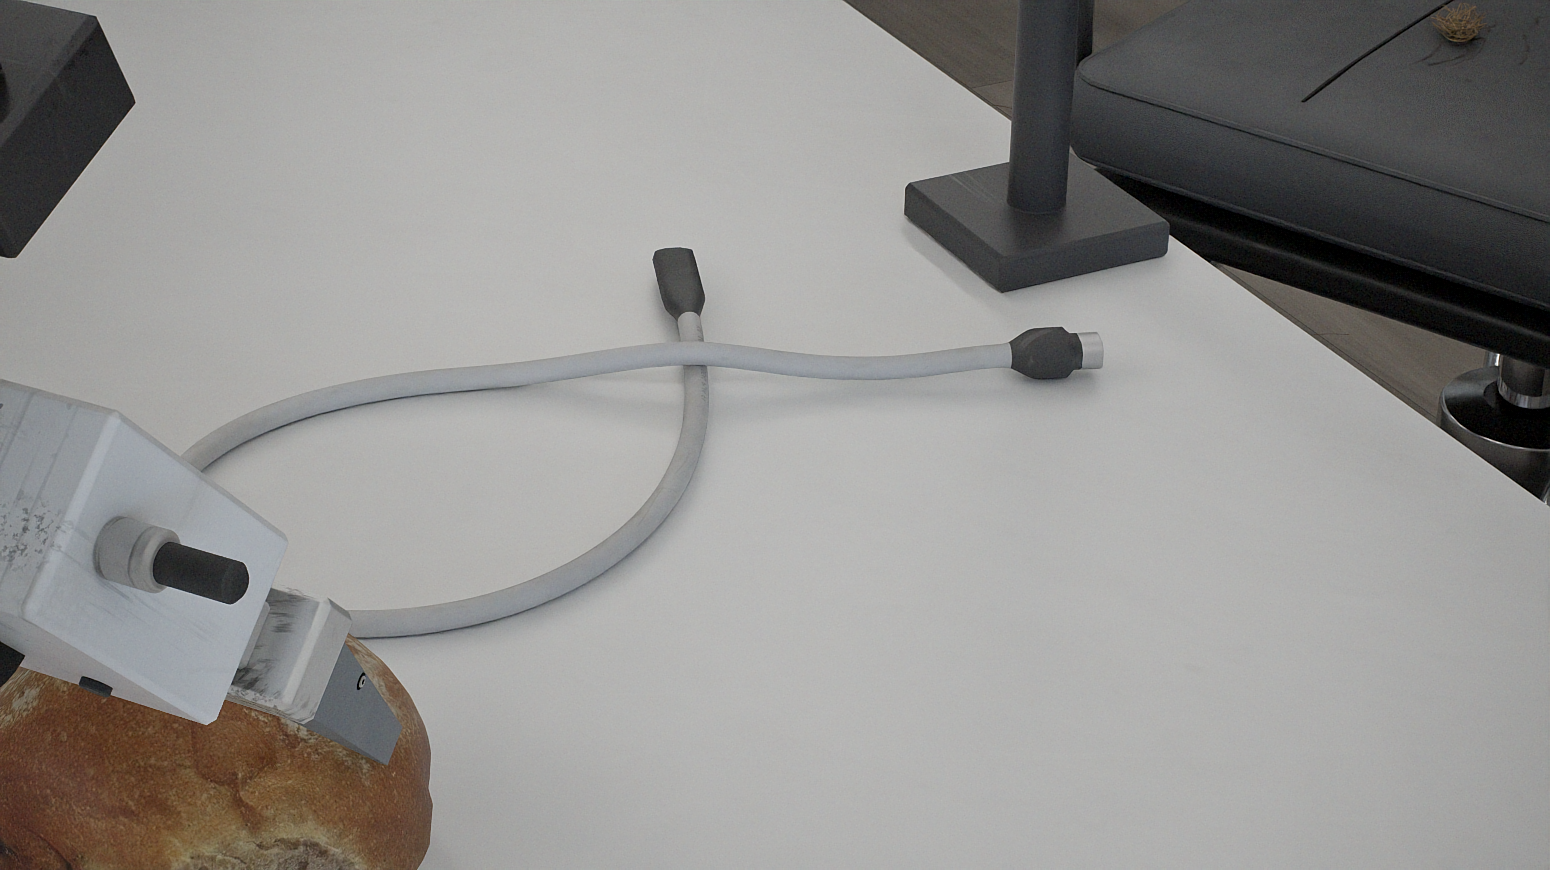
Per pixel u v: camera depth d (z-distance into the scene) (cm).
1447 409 212.1
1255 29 198.8
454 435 87.4
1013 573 81.7
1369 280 190.4
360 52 110.5
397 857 67.9
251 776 65.8
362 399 88.5
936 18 349.2
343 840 66.4
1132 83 194.6
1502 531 83.9
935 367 89.8
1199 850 71.6
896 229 99.0
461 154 103.3
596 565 80.7
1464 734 75.8
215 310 93.6
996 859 71.2
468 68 109.5
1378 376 279.3
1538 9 201.6
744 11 114.3
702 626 79.3
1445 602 80.8
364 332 92.5
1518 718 76.4
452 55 110.4
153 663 55.9
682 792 73.2
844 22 113.6
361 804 66.8
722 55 110.8
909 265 96.9
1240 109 190.8
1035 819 72.6
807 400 89.4
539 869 70.7
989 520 84.0
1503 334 185.9
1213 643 79.0
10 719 67.2
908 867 70.9
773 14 114.1
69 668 57.3
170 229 98.2
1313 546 83.1
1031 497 85.0
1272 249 193.8
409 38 111.7
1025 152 96.5
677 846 71.5
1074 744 75.2
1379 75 192.5
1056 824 72.4
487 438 87.3
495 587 80.7
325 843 66.0
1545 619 80.2
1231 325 93.8
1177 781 73.9
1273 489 85.6
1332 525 84.0
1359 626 79.8
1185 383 90.7
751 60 110.5
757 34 112.5
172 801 64.9
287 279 95.4
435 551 82.2
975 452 87.1
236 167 102.2
